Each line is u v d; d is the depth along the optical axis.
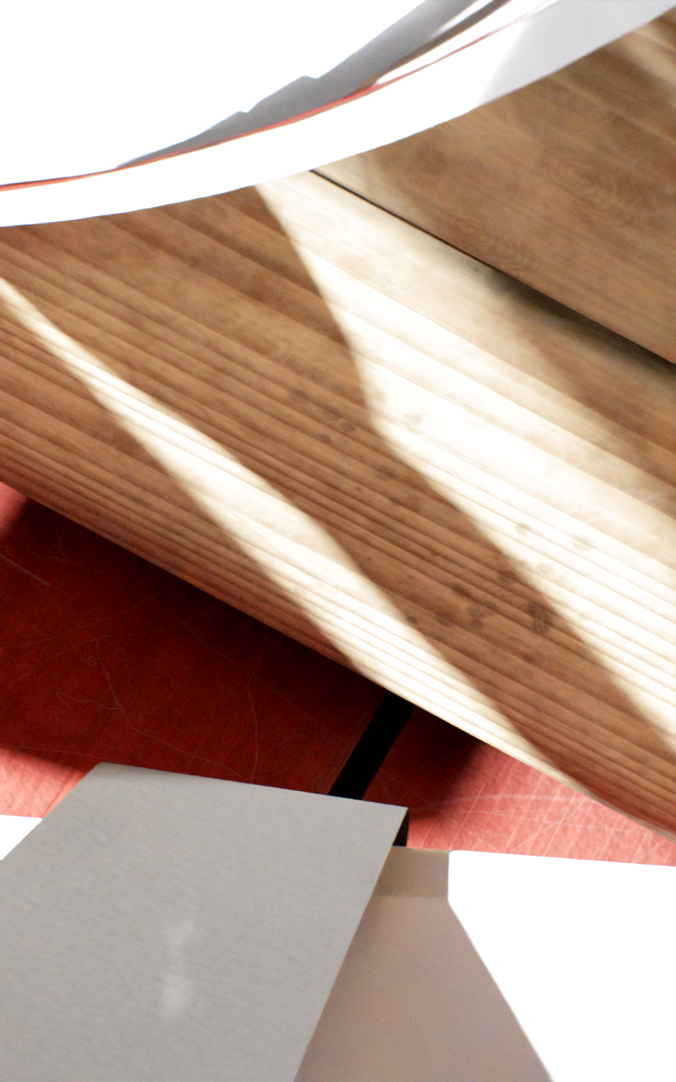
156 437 0.391
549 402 0.340
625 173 0.297
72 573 0.437
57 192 0.052
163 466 0.397
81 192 0.052
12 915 0.069
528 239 0.315
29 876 0.073
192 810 0.082
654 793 0.413
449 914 0.079
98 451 0.402
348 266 0.335
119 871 0.074
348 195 0.329
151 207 0.343
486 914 0.079
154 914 0.070
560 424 0.343
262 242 0.339
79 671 0.427
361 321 0.343
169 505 0.406
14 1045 0.059
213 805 0.083
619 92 0.287
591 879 0.083
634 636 0.378
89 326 0.374
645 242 0.306
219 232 0.341
